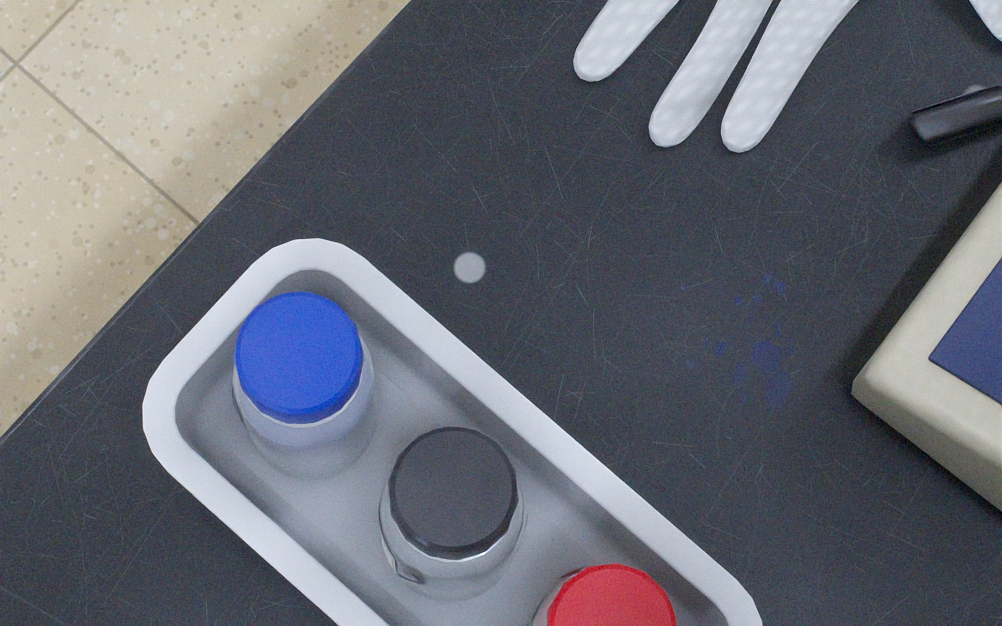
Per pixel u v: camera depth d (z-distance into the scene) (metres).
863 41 0.728
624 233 0.710
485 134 0.716
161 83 1.559
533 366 0.699
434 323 0.670
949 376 0.658
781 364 0.702
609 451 0.694
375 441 0.688
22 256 1.527
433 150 0.714
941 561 0.689
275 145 0.714
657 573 0.671
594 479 0.661
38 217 1.533
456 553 0.595
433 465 0.599
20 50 1.561
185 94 1.558
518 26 0.725
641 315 0.704
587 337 0.702
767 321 0.705
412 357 0.681
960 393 0.655
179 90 1.558
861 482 0.694
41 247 1.529
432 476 0.598
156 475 0.687
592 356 0.700
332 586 0.651
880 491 0.693
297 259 0.673
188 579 0.680
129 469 0.687
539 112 0.719
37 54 1.561
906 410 0.663
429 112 0.717
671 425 0.696
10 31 1.565
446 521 0.595
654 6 0.723
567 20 0.726
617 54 0.720
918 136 0.710
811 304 0.707
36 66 1.559
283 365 0.604
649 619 0.591
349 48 1.570
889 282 0.709
